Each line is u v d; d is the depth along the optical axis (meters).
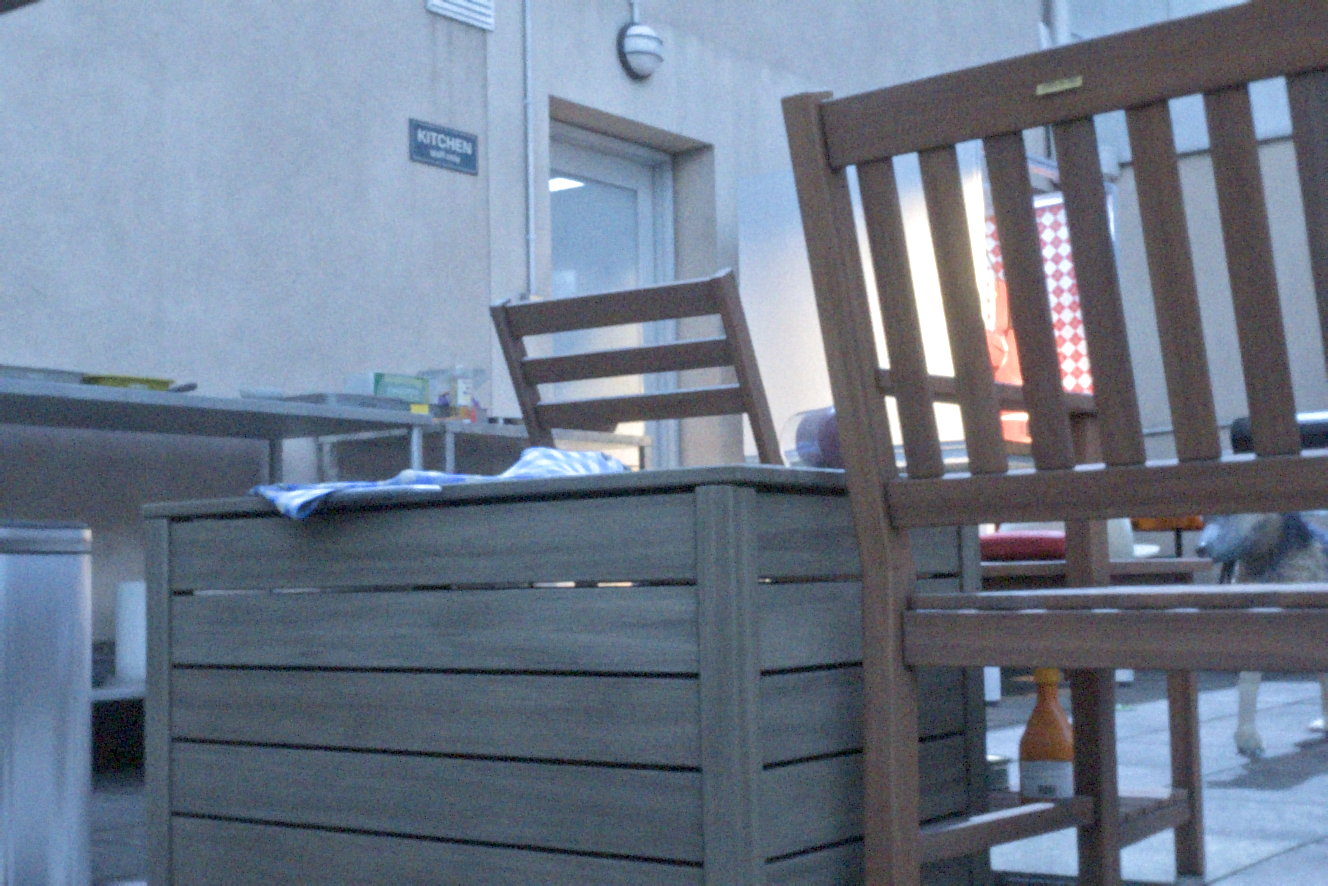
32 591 2.461
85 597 2.561
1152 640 1.637
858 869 1.893
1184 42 1.520
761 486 1.849
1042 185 9.029
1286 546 3.903
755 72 6.989
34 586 2.465
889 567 1.813
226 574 2.200
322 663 2.088
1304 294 8.453
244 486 4.855
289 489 2.227
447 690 1.965
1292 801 3.274
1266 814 3.110
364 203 5.278
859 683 1.918
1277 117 8.523
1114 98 1.570
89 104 4.537
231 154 4.892
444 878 1.955
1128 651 1.652
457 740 1.952
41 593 2.476
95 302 4.514
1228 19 1.492
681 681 1.773
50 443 4.385
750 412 2.644
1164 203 1.566
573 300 2.737
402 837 2.014
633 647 1.811
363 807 2.036
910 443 1.786
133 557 4.556
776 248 6.274
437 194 5.527
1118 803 2.140
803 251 6.202
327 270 5.145
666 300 2.653
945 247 1.715
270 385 4.950
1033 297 1.666
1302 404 8.435
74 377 3.767
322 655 2.089
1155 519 7.609
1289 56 1.466
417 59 5.494
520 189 5.834
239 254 4.892
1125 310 8.989
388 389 5.031
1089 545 2.136
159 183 4.694
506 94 5.809
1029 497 1.705
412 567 2.006
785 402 6.221
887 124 1.722
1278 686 6.328
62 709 2.501
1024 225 1.657
